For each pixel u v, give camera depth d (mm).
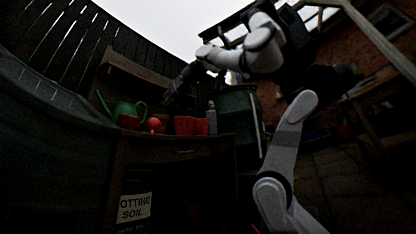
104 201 135
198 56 500
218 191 434
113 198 148
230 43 2183
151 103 952
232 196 305
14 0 666
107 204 129
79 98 500
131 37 1342
